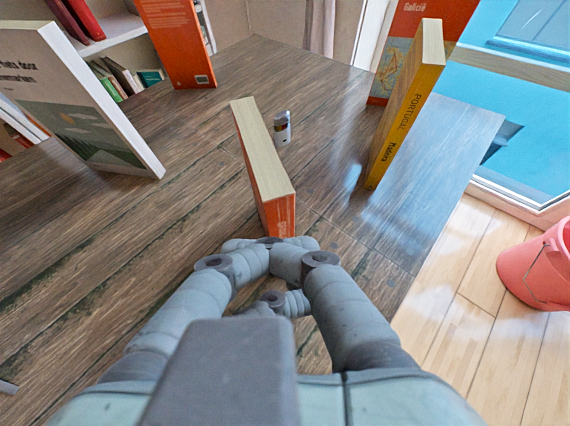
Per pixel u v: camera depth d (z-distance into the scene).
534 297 0.801
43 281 0.326
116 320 0.291
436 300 0.924
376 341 0.054
